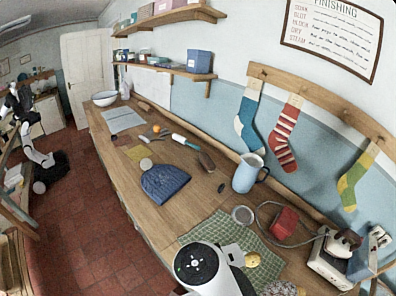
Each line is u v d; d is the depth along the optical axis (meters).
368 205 0.303
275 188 0.710
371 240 0.213
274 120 0.618
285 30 0.381
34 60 1.598
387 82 0.144
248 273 0.389
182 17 0.635
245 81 0.652
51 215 1.152
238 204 0.640
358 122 0.298
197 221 0.562
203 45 0.732
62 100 2.635
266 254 0.443
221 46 0.655
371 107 0.241
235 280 0.162
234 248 0.287
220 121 0.881
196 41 0.752
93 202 1.443
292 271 0.368
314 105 0.444
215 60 0.724
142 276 0.941
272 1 0.346
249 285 0.155
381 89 0.179
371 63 0.173
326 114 0.414
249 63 0.576
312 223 0.537
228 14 0.526
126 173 0.725
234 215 0.588
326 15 0.221
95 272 0.860
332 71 0.327
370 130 0.261
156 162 0.815
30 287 0.346
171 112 1.243
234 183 0.688
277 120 0.606
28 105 0.931
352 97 0.298
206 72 0.726
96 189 1.594
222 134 0.908
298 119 0.523
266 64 0.533
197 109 0.992
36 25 1.064
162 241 0.480
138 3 0.960
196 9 0.471
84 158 1.984
